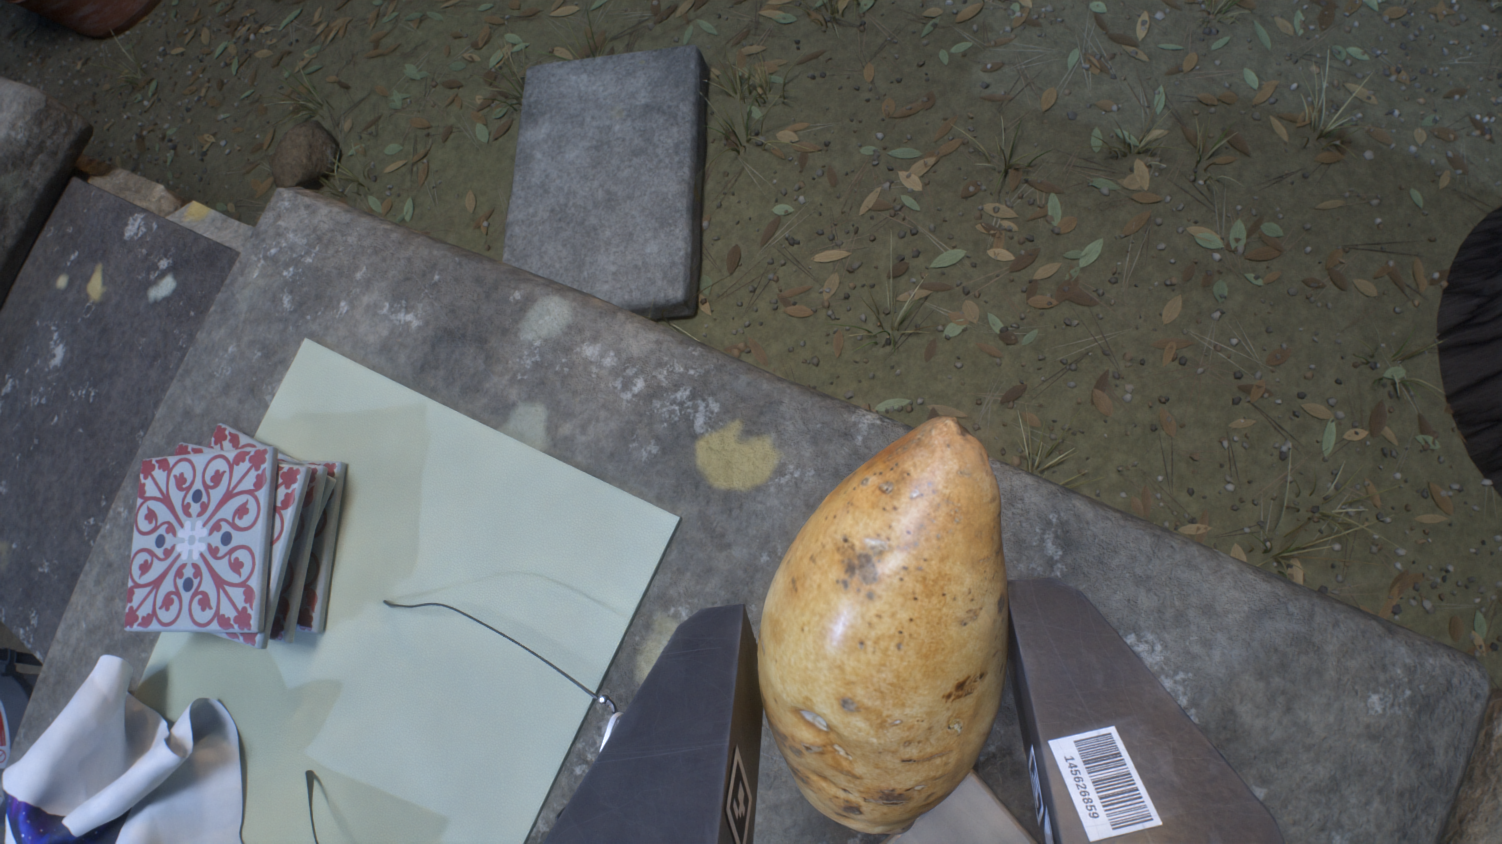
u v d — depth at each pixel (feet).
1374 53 3.483
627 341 1.318
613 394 1.303
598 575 1.228
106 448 1.840
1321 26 3.564
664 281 3.719
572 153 3.986
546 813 1.176
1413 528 3.026
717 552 1.210
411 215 4.408
